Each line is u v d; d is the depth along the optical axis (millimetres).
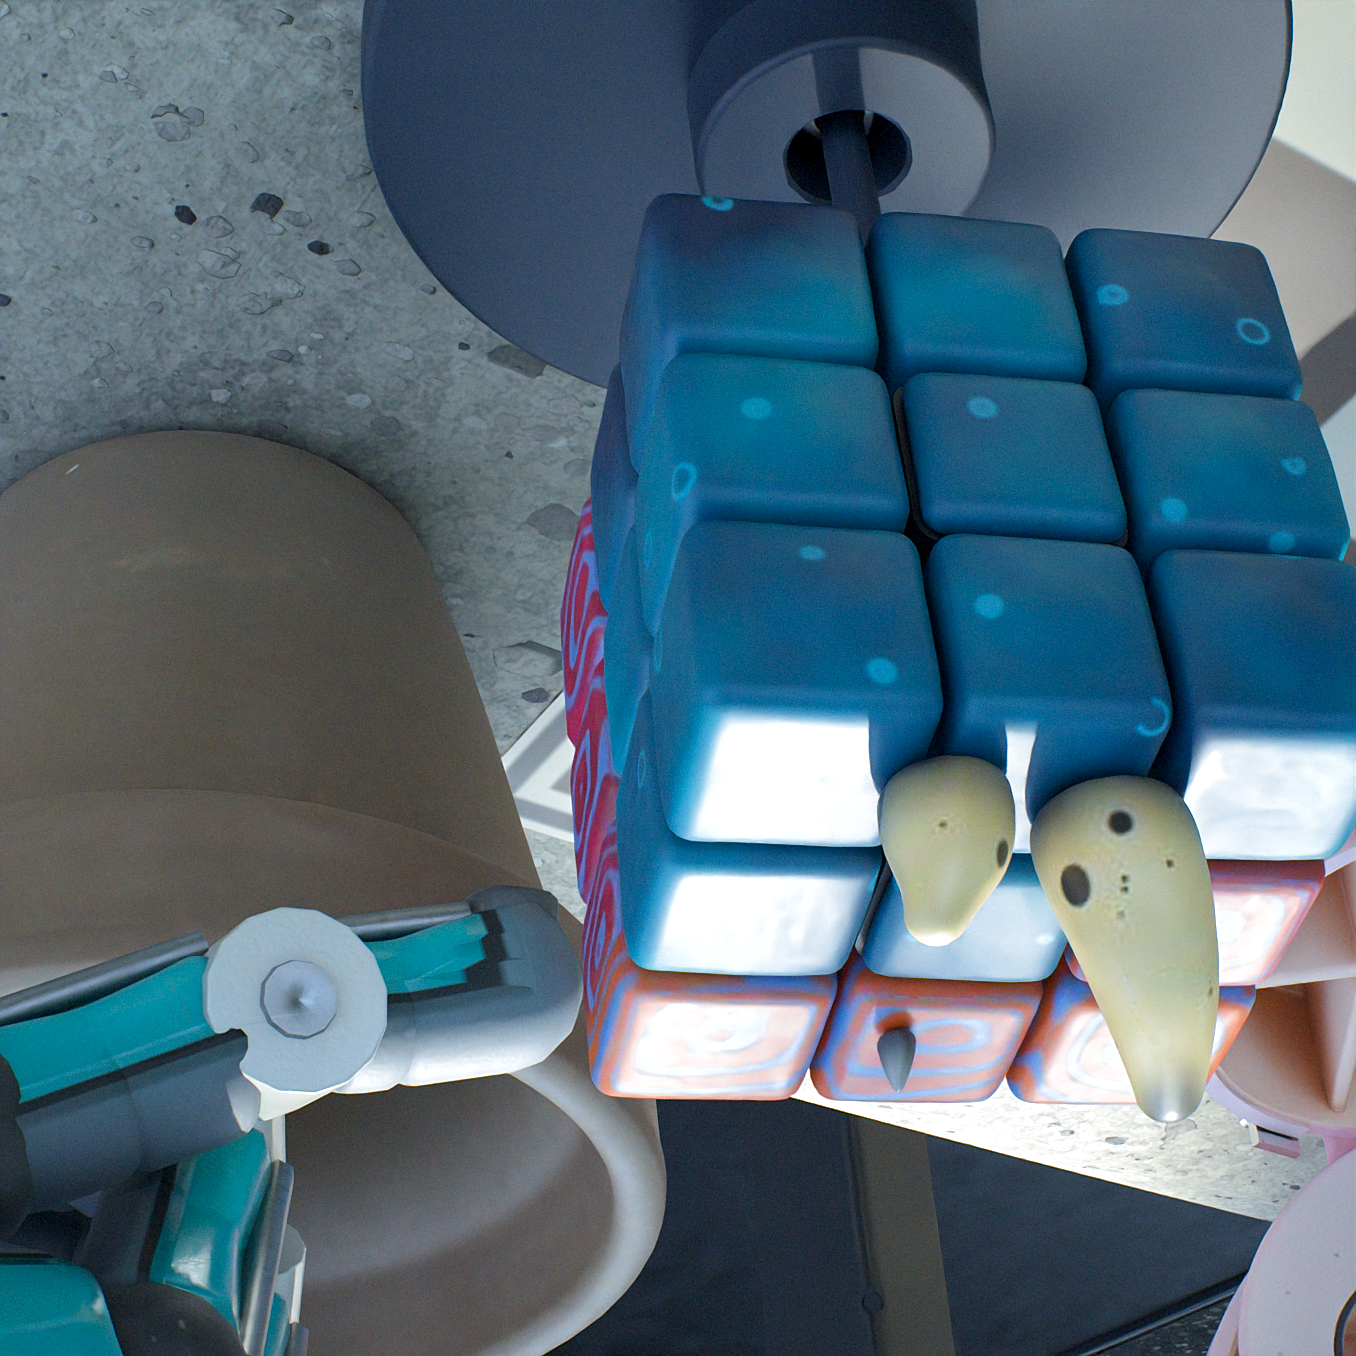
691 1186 1634
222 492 350
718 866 235
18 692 321
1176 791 232
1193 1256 1753
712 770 225
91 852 290
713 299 246
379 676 335
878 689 221
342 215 339
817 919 242
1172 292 255
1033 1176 1654
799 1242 1168
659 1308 1752
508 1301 357
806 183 314
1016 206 330
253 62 320
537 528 384
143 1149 161
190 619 328
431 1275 367
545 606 396
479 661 404
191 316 349
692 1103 1561
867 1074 261
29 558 343
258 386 360
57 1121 157
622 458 263
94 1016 162
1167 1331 2282
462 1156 367
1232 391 253
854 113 310
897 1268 1152
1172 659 231
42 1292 150
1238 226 349
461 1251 366
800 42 297
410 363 359
